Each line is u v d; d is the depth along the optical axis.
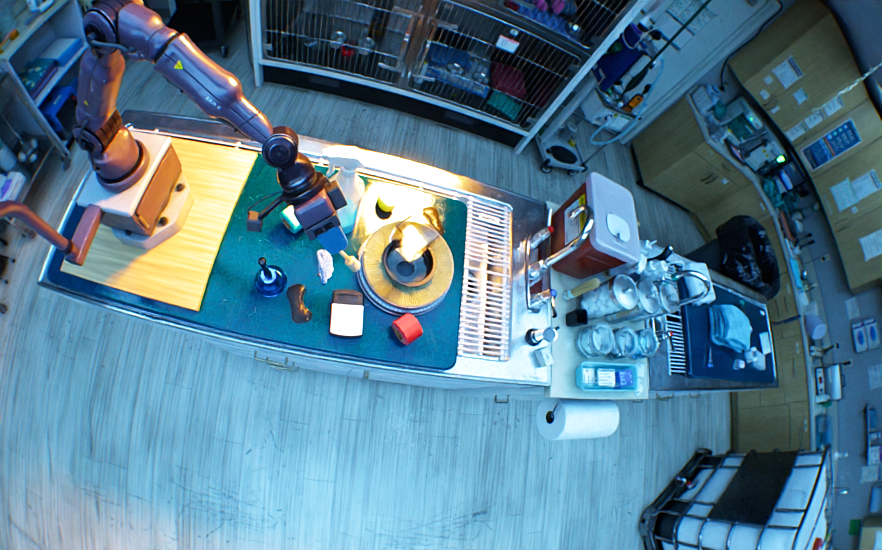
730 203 2.769
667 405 2.255
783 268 2.277
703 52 2.018
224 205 0.742
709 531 1.360
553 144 2.490
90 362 1.132
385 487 1.482
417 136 2.244
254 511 1.233
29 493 0.711
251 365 1.462
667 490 2.012
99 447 1.023
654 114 2.720
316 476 1.395
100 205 0.475
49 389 0.976
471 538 1.512
